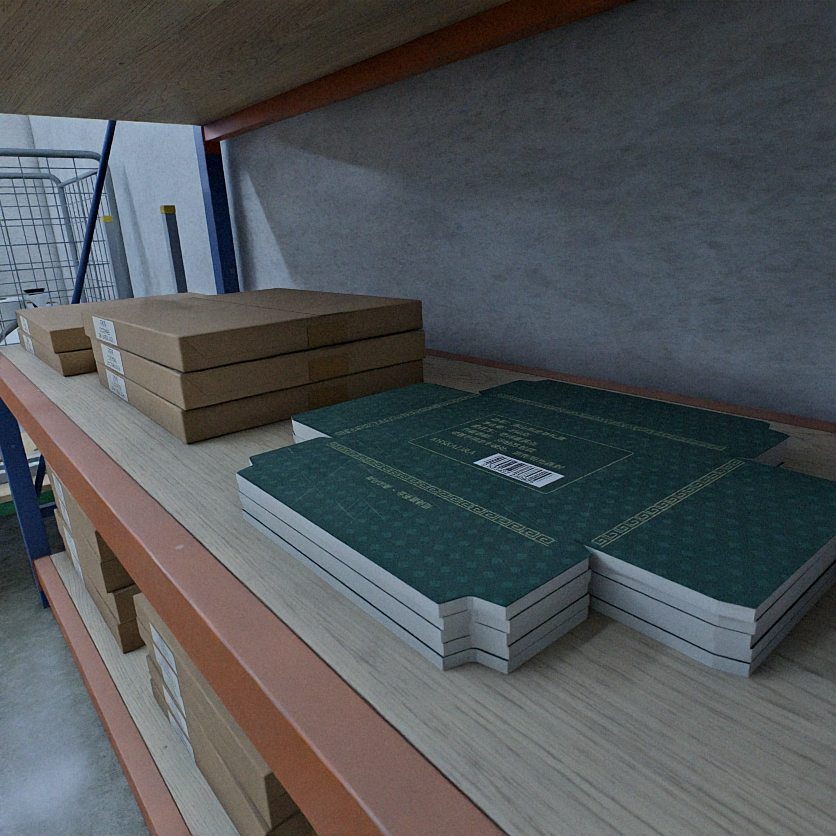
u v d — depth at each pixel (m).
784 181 0.567
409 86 0.916
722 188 0.610
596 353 0.768
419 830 0.199
